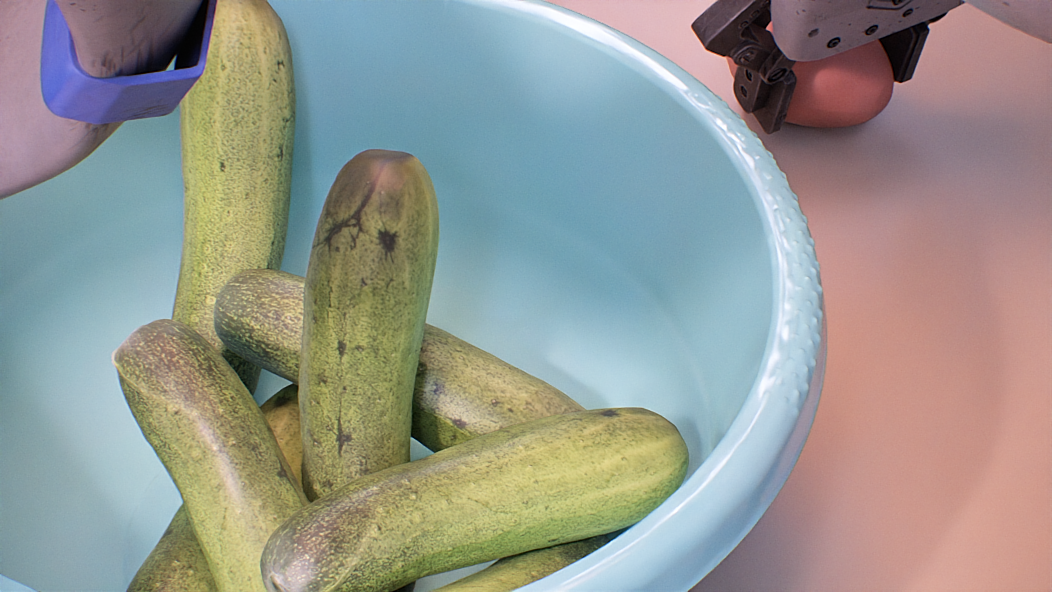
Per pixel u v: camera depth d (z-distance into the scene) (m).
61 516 0.999
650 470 0.932
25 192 0.998
